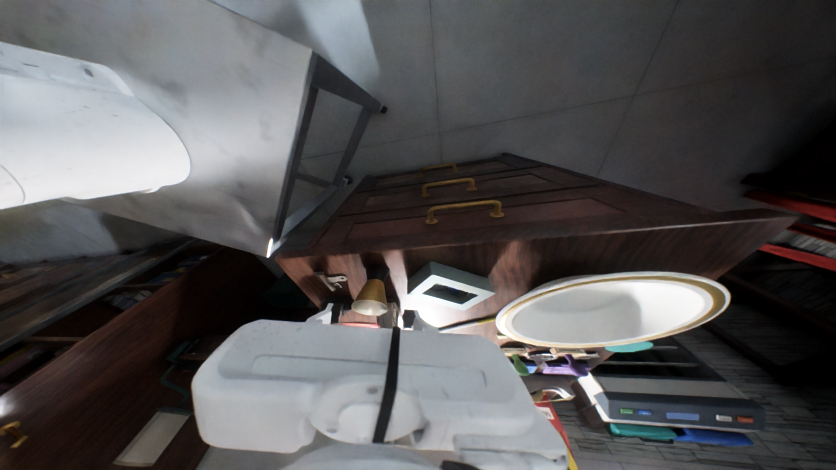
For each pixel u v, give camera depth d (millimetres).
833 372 686
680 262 256
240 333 144
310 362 131
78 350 680
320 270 335
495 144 797
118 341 767
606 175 841
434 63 649
